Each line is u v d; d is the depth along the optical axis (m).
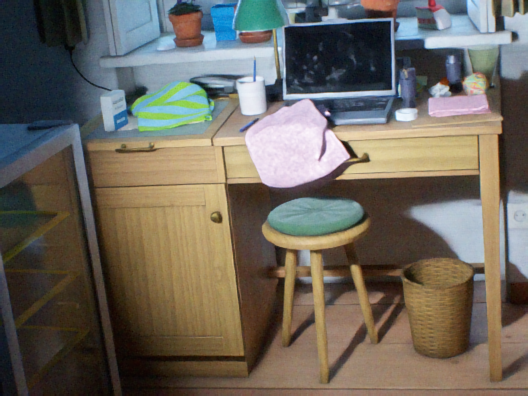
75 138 2.793
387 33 3.078
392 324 3.460
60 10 3.369
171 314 3.166
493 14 3.075
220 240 3.045
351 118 2.912
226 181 3.002
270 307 3.561
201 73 3.644
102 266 3.152
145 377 3.296
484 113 2.872
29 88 3.588
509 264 3.475
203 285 3.113
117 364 3.301
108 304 3.191
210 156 2.966
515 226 3.416
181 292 3.135
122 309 3.192
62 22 3.383
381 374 3.161
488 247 2.913
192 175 2.996
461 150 2.840
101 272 2.939
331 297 3.703
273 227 3.096
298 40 3.143
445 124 2.824
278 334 3.478
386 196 3.667
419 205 3.655
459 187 3.606
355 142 2.889
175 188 3.017
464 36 3.210
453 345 3.193
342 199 3.209
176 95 3.210
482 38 3.201
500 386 3.024
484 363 3.158
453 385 3.057
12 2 3.496
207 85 3.387
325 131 2.867
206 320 3.150
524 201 3.393
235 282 3.082
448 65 3.080
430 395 3.019
